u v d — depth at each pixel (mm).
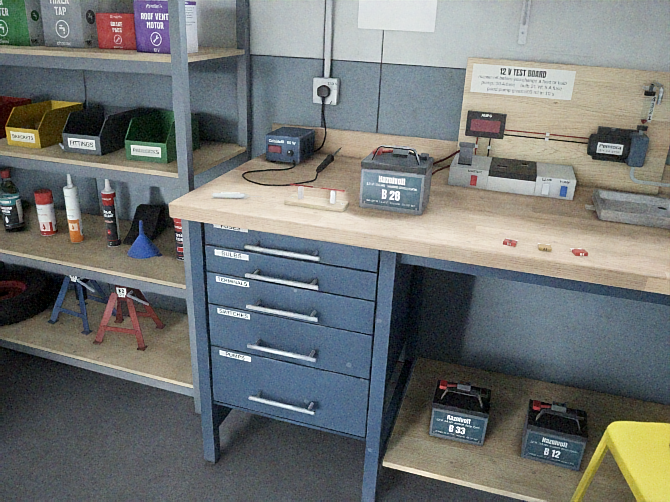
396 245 1336
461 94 1841
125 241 2182
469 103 1803
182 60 1609
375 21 1835
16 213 2237
